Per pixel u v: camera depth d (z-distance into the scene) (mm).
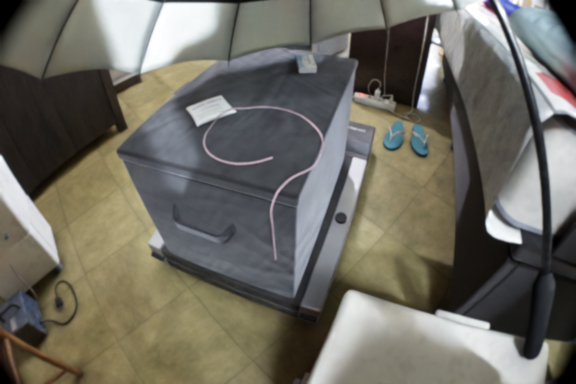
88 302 797
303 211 524
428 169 1188
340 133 781
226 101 618
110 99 1265
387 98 1559
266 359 715
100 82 1168
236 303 827
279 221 498
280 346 740
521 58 195
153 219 687
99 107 1234
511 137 341
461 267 668
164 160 495
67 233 983
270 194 449
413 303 804
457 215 838
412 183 1133
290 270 612
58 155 1138
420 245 940
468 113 597
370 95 1590
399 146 1273
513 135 333
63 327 721
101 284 846
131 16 428
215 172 470
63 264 886
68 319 744
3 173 611
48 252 775
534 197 342
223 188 488
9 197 600
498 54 412
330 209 914
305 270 778
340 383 292
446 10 659
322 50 1857
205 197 527
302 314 731
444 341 313
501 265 444
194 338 750
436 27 1218
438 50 2312
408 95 1489
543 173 216
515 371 259
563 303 411
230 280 761
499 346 292
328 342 331
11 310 607
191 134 541
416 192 1100
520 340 290
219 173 468
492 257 497
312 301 711
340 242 824
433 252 918
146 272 887
